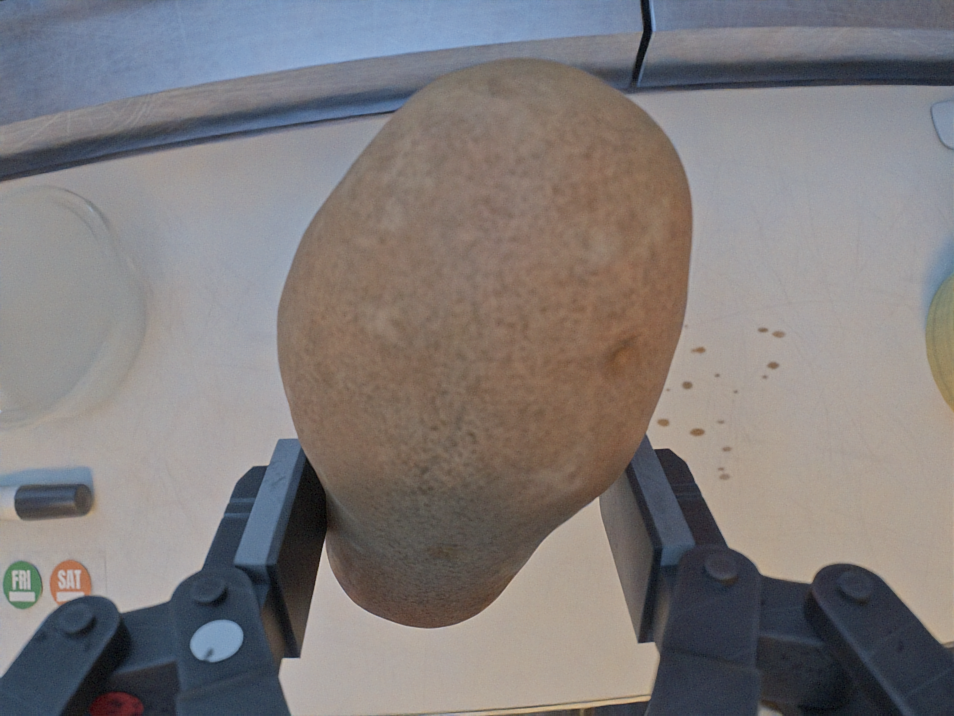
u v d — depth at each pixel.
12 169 0.373
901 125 0.339
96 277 0.349
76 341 0.342
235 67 0.322
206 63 0.322
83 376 0.338
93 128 0.347
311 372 0.094
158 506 0.322
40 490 0.311
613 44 0.324
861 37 0.318
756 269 0.328
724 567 0.092
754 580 0.092
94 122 0.342
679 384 0.319
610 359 0.086
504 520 0.099
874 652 0.078
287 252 0.344
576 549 0.307
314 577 0.125
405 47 0.319
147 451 0.328
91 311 0.345
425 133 0.079
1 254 0.356
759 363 0.319
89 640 0.085
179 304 0.343
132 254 0.350
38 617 0.314
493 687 0.297
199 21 0.318
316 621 0.307
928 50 0.326
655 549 0.101
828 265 0.326
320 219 0.092
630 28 0.314
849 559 0.297
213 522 0.319
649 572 0.103
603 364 0.085
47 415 0.335
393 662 0.302
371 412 0.090
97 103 0.326
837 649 0.083
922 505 0.300
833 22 0.310
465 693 0.297
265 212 0.350
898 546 0.297
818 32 0.315
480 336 0.079
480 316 0.078
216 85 0.327
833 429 0.310
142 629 0.093
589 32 0.315
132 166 0.361
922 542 0.296
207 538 0.318
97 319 0.344
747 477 0.308
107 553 0.319
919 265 0.323
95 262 0.351
